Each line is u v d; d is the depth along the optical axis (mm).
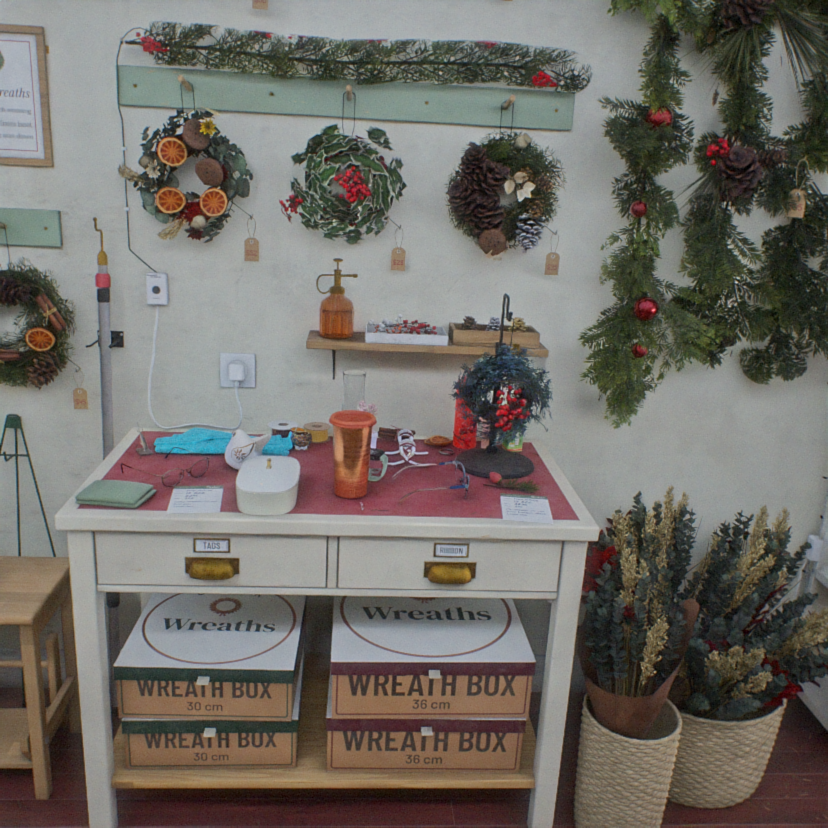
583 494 2098
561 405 2025
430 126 1818
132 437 1880
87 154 1794
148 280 1856
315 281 1902
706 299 1876
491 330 1873
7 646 2128
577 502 1637
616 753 1633
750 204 1824
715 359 1909
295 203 1779
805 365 2032
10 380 1851
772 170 1716
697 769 1812
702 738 1780
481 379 1748
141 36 1733
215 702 1652
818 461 2110
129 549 1503
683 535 1922
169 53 1687
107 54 1739
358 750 1700
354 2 1738
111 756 1657
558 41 1783
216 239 1862
